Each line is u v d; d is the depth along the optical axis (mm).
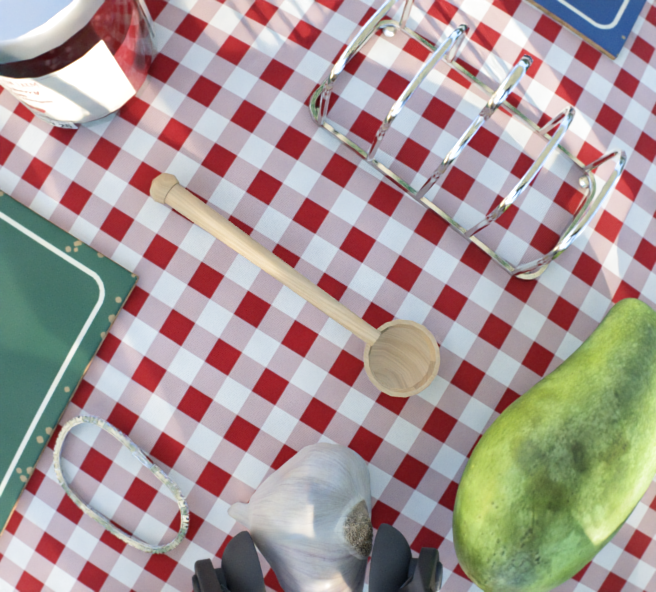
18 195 302
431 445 303
